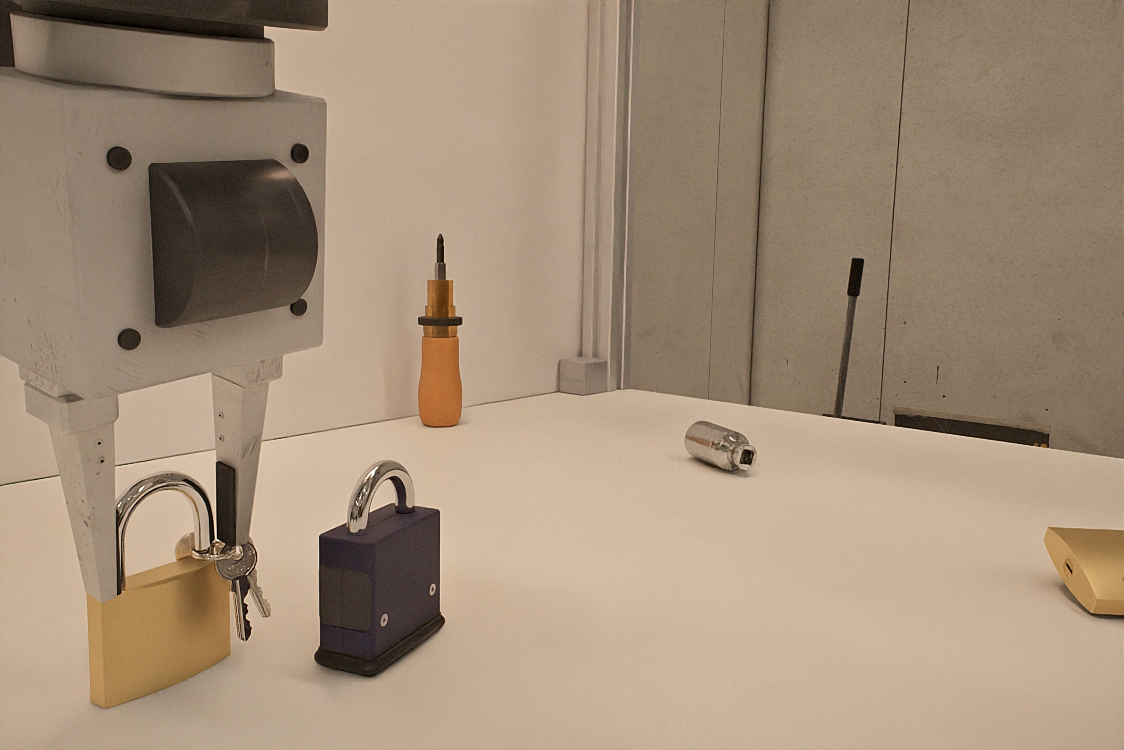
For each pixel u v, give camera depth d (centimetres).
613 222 98.7
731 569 46.5
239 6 24.3
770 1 298.5
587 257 101.2
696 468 67.4
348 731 30.7
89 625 32.0
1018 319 261.0
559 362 99.9
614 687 34.0
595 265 101.1
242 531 35.0
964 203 267.1
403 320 83.3
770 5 298.6
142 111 25.0
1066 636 39.6
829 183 291.5
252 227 26.5
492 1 87.8
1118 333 246.4
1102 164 245.3
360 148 78.0
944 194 270.3
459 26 85.0
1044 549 50.9
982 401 268.9
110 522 30.3
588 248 101.0
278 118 28.5
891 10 275.2
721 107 282.8
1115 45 241.4
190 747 29.7
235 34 26.5
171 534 50.5
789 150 298.8
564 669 35.3
